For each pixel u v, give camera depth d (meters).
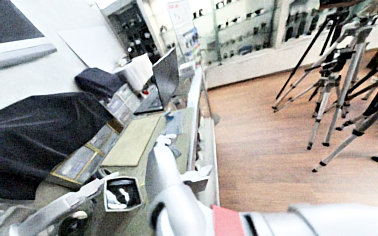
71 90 1.256
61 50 1.227
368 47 1.719
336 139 1.076
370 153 0.929
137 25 2.070
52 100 0.945
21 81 0.944
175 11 0.904
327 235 0.080
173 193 0.125
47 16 1.161
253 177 1.068
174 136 0.275
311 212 0.095
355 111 1.205
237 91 2.148
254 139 1.340
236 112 1.756
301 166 1.012
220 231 0.097
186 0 1.015
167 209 0.110
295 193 0.900
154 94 0.847
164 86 0.622
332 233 0.081
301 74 1.914
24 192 0.675
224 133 1.541
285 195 0.910
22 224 0.216
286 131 1.287
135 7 1.906
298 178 0.960
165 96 0.652
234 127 1.560
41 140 0.765
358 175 0.862
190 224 0.098
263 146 1.247
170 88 0.714
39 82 1.039
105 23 1.807
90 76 1.294
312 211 0.095
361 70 1.572
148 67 1.965
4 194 0.604
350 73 0.832
